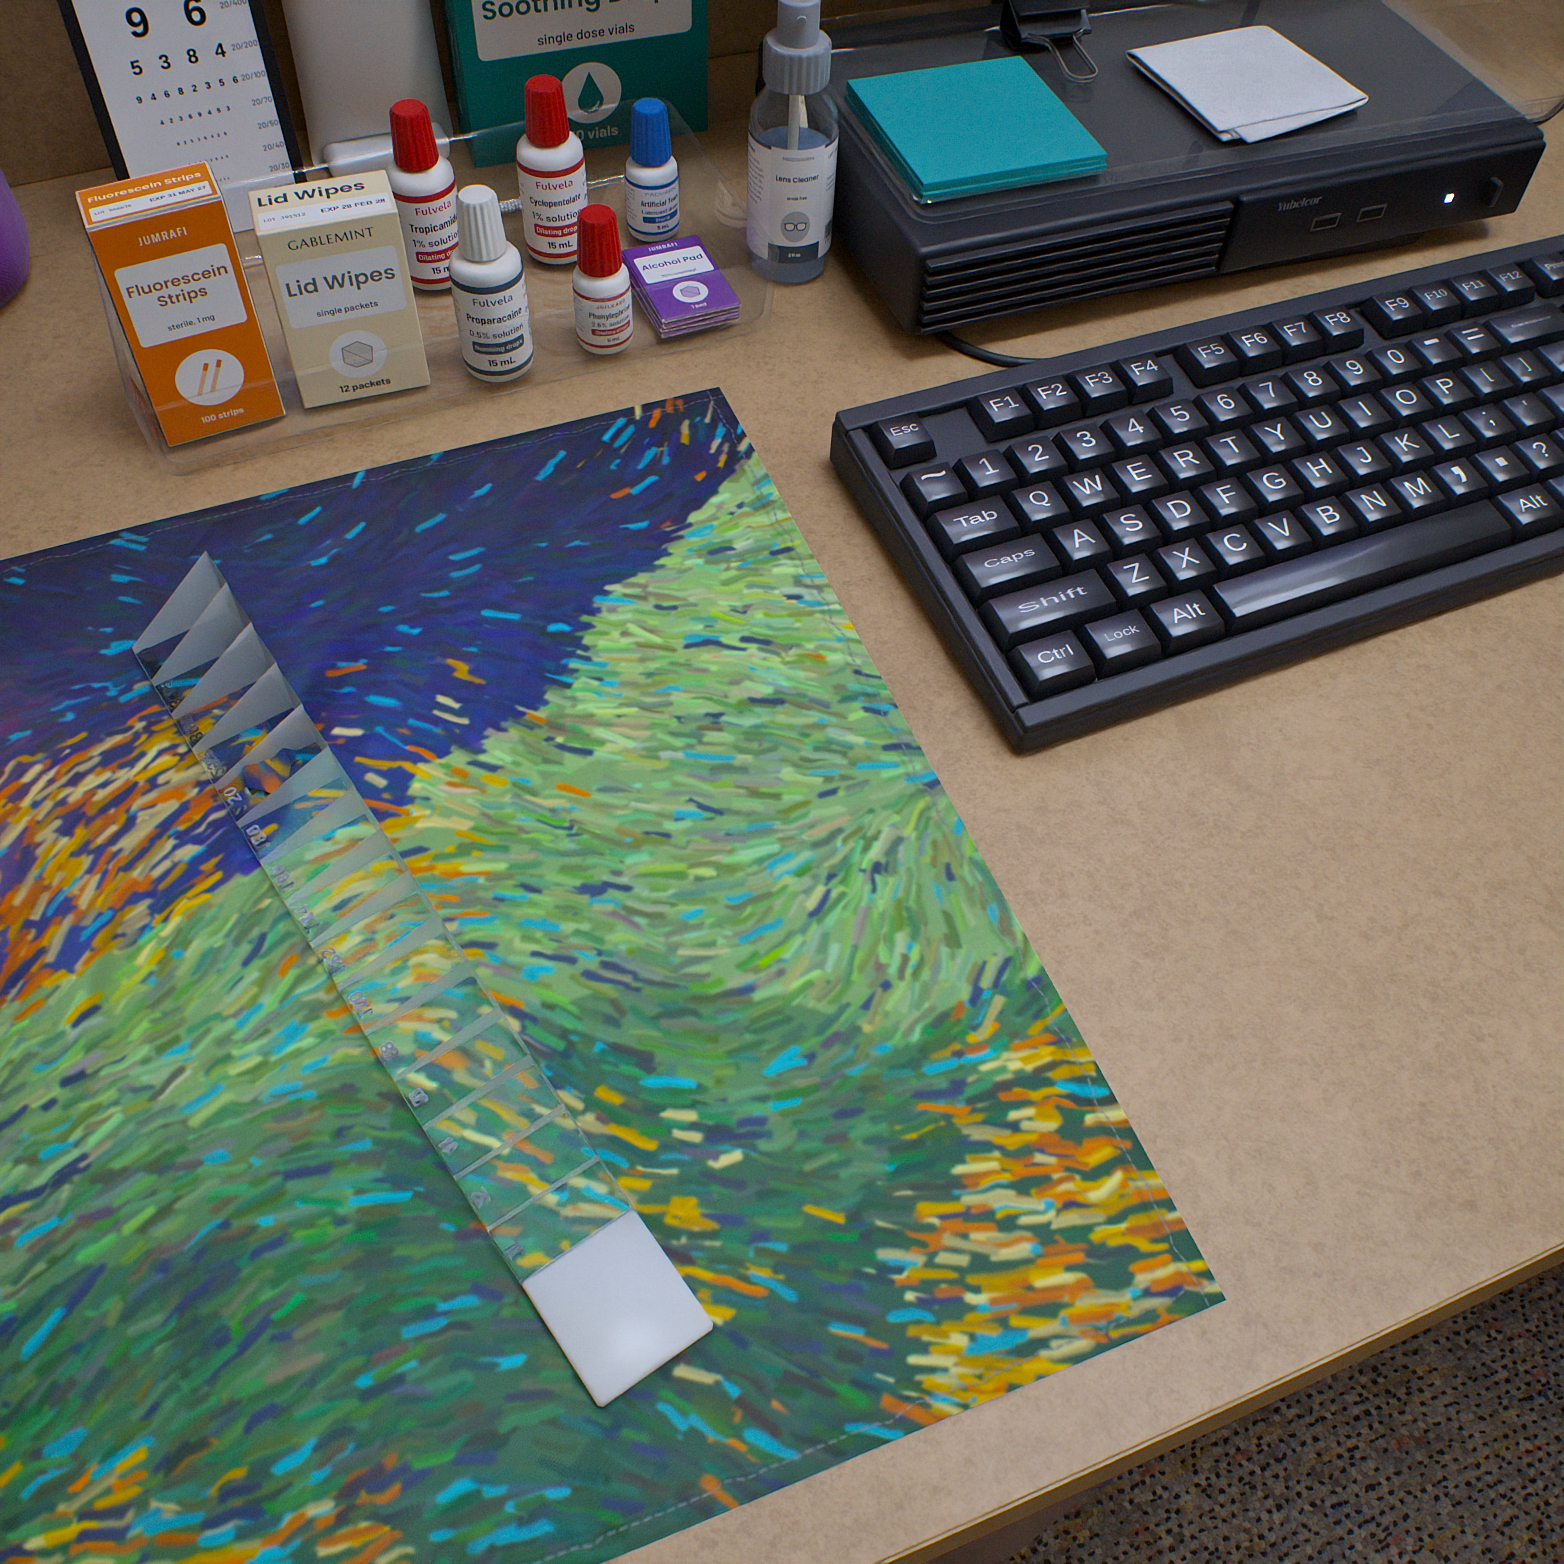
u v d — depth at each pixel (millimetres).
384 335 504
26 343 540
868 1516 320
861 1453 327
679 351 550
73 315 551
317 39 558
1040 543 464
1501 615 489
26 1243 345
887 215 528
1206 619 452
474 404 528
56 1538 308
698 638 466
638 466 511
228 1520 312
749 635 468
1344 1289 353
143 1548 308
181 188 445
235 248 458
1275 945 410
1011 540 471
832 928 406
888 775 438
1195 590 459
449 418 523
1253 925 413
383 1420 326
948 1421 332
